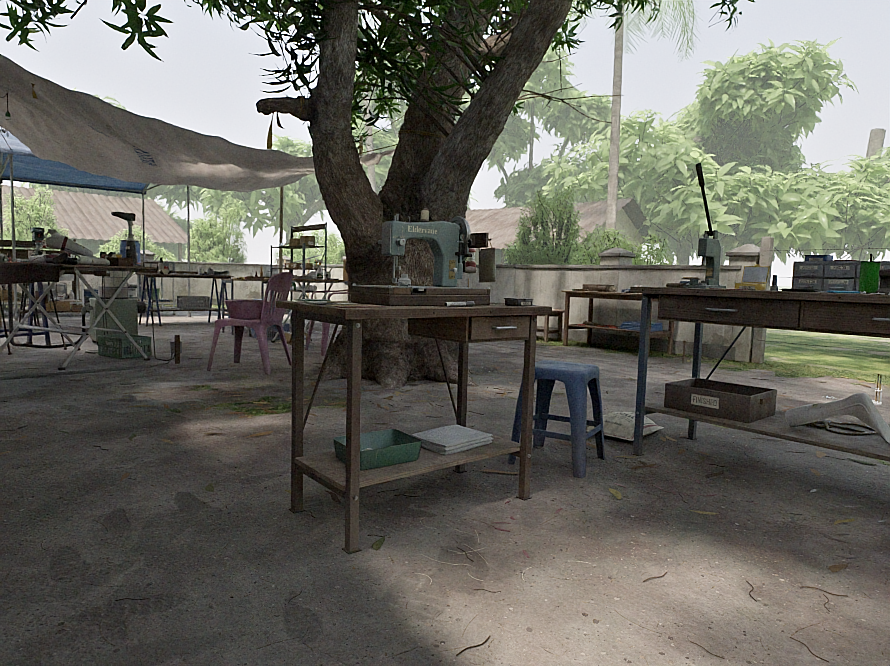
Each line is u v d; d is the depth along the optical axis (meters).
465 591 1.594
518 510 2.168
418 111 4.999
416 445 2.045
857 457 2.965
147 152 5.834
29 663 1.249
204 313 11.881
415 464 2.024
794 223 18.770
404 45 4.260
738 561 1.809
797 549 1.901
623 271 7.760
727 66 21.084
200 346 6.645
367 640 1.367
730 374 5.648
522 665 1.293
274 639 1.360
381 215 4.739
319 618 1.449
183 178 6.671
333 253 16.502
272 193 24.563
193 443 2.892
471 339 2.018
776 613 1.525
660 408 2.853
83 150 6.081
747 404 2.587
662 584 1.660
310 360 5.800
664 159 19.605
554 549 1.860
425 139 4.986
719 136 22.300
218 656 1.294
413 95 4.555
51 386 4.175
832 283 2.589
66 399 3.777
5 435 2.931
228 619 1.433
